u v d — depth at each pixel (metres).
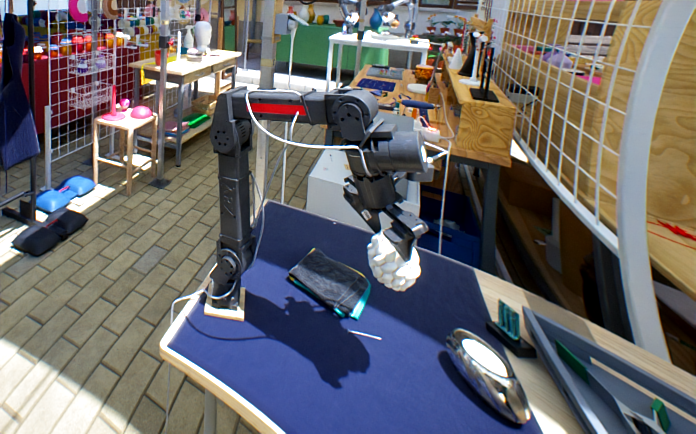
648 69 0.975
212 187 2.744
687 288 1.085
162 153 2.719
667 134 1.306
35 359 1.524
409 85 2.634
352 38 3.922
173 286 1.842
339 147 0.619
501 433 0.733
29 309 1.712
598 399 0.815
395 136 0.623
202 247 2.115
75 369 1.485
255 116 0.746
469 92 1.780
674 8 0.956
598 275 1.440
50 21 5.059
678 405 0.839
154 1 8.879
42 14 5.095
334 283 0.905
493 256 1.671
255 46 7.678
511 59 2.272
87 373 1.472
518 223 2.244
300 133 3.830
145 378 1.452
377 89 2.583
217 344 0.768
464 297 0.943
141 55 4.568
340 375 0.738
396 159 0.609
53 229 2.149
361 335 0.812
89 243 2.114
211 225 2.308
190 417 1.360
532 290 2.068
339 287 0.895
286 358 0.753
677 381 0.922
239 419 1.368
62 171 2.884
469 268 1.033
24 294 1.785
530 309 0.958
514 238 2.137
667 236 1.259
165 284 1.857
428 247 1.891
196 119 3.491
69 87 3.265
